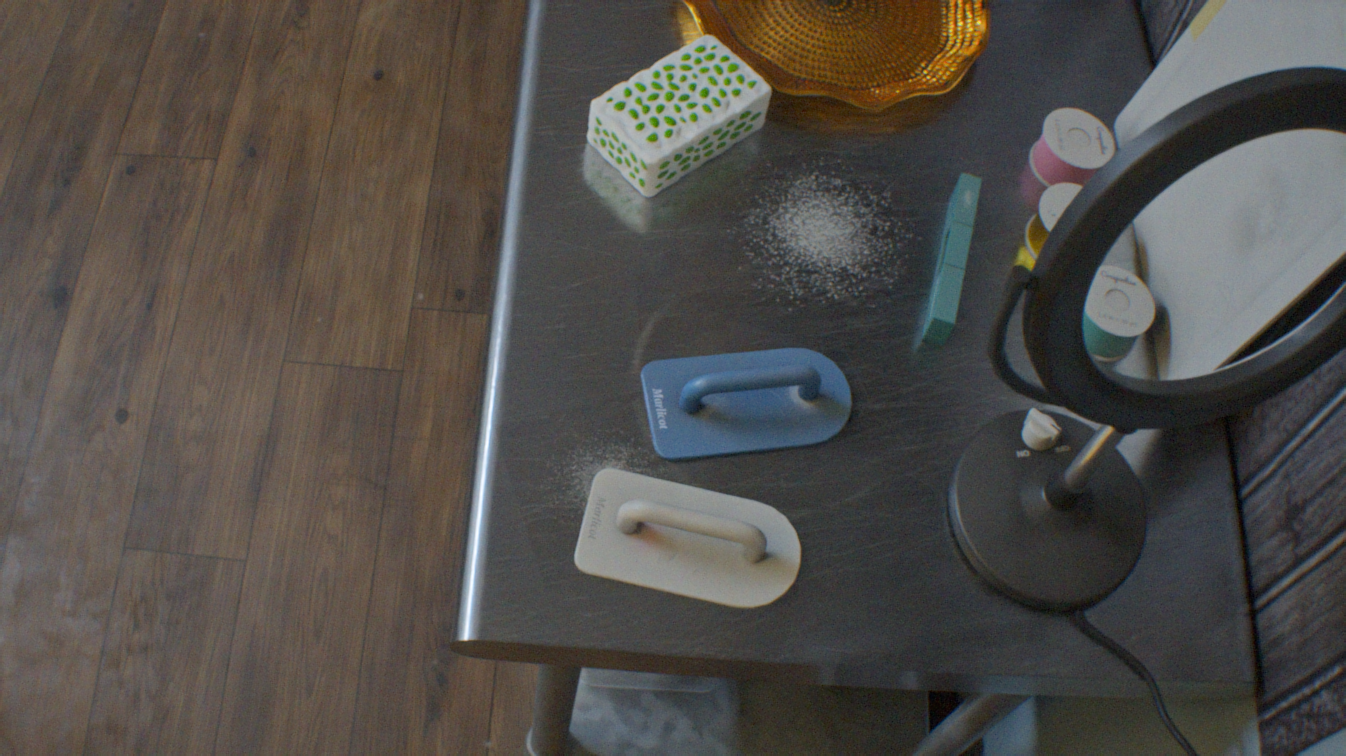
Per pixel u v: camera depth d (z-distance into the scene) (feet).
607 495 3.188
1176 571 3.159
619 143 3.543
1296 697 2.900
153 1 7.825
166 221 7.063
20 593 6.059
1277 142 2.982
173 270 6.920
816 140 3.736
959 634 3.070
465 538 3.173
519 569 3.111
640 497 3.188
